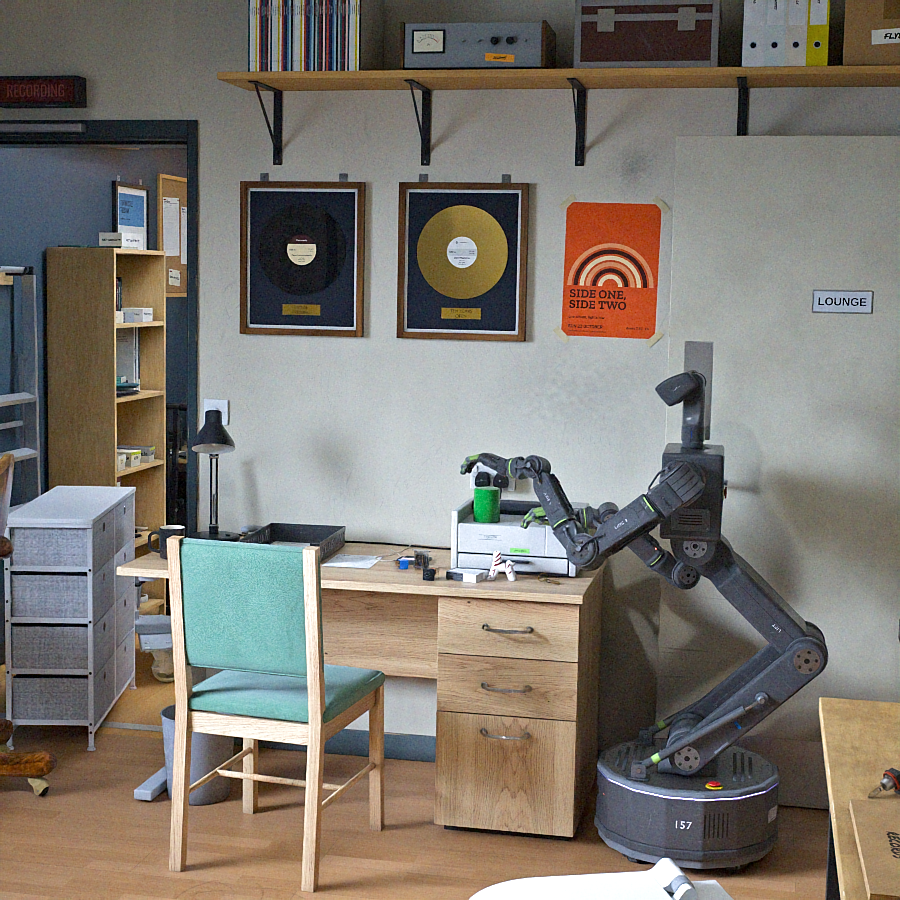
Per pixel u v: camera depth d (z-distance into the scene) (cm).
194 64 502.0
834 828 201.7
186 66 502.7
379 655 490.7
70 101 504.6
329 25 461.3
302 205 497.8
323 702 398.8
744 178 453.9
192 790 417.0
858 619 460.1
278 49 465.4
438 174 488.9
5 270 600.6
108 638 537.7
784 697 411.9
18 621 510.0
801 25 434.0
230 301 507.8
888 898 174.8
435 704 507.3
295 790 478.2
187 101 503.8
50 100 506.0
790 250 453.2
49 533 507.6
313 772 398.4
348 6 459.5
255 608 397.0
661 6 441.3
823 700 261.7
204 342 511.2
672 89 471.0
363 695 423.6
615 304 481.2
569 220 481.5
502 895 288.4
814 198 450.3
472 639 433.9
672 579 445.4
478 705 435.5
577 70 446.9
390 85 477.3
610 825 423.4
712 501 410.4
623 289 480.2
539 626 429.4
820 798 467.9
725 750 446.0
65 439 652.9
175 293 788.6
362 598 489.9
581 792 449.7
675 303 461.8
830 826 261.1
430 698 507.5
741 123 457.5
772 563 463.8
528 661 431.1
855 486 456.3
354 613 491.0
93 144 518.7
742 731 415.0
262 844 432.1
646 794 412.9
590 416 486.7
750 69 436.8
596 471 488.1
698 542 414.2
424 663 487.8
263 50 466.4
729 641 468.9
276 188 499.3
